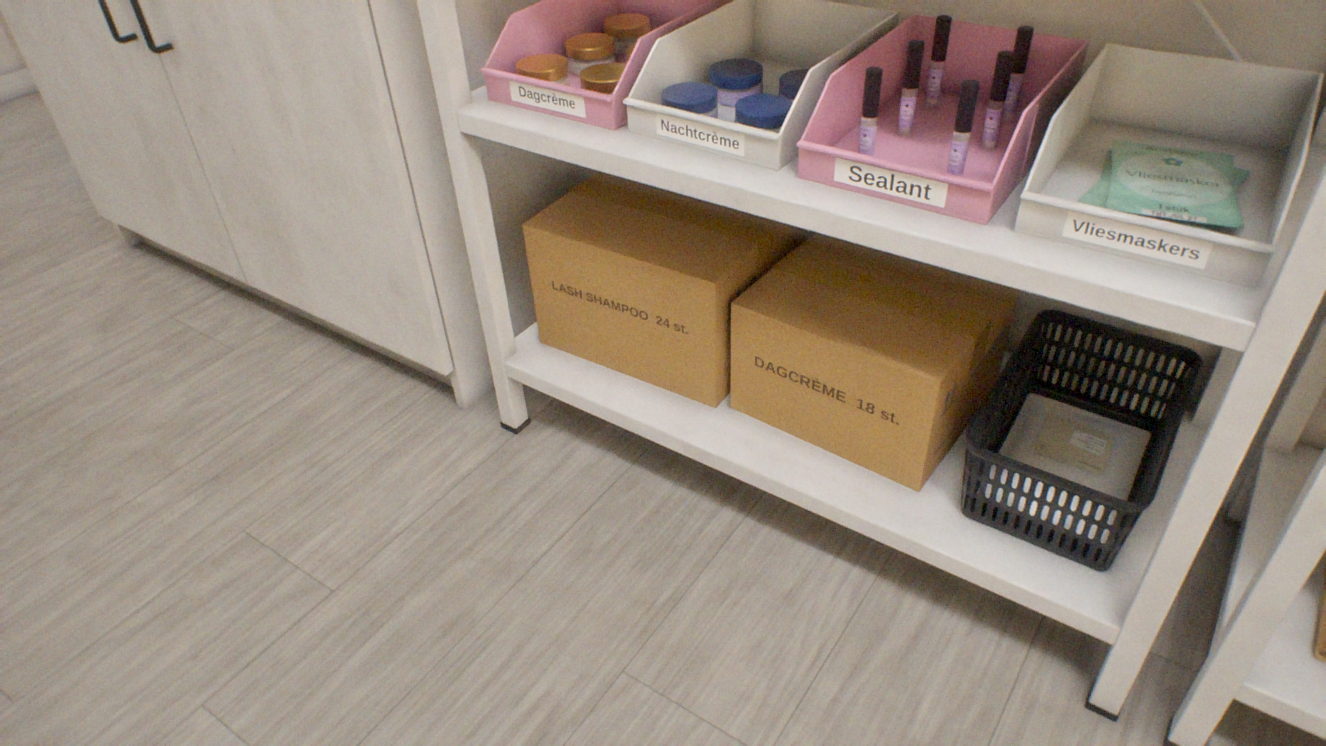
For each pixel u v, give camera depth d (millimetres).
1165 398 1116
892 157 918
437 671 1069
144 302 1732
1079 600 944
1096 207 749
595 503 1271
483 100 1094
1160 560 840
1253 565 969
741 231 1176
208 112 1367
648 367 1235
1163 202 794
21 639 1129
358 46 1079
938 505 1055
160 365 1570
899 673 1041
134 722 1033
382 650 1095
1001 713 997
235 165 1407
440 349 1351
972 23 986
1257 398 708
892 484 1085
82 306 1730
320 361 1560
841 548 1189
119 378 1546
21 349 1626
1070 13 1016
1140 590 871
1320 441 1109
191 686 1067
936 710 1003
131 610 1158
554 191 1451
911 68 907
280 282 1534
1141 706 997
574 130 1013
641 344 1217
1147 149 878
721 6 1113
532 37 1120
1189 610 1092
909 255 822
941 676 1036
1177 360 1087
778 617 1108
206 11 1225
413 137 1174
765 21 1131
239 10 1180
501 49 1081
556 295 1259
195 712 1040
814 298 1102
